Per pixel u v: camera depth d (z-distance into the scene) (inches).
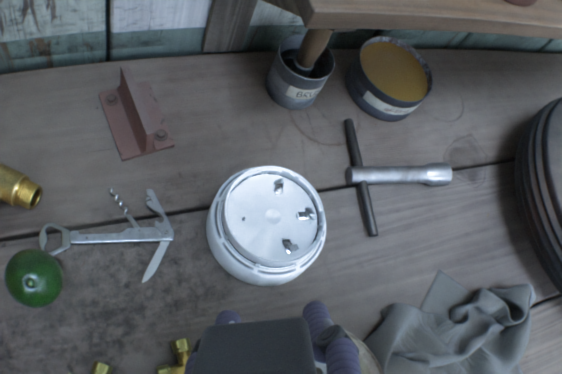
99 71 21.23
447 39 28.62
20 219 17.61
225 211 17.96
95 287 17.47
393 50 24.87
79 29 19.75
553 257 20.81
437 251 22.33
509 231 24.12
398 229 22.21
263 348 4.95
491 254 23.18
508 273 23.02
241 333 5.36
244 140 21.85
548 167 21.17
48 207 18.14
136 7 19.68
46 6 17.86
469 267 22.48
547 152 21.51
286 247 18.49
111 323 17.11
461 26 15.18
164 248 18.62
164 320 17.72
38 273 14.83
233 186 18.57
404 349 19.27
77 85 20.63
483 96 27.79
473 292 21.98
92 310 17.10
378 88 23.40
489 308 20.45
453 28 15.19
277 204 19.15
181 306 18.11
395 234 22.05
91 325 16.87
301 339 5.07
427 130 25.25
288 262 17.86
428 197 23.45
